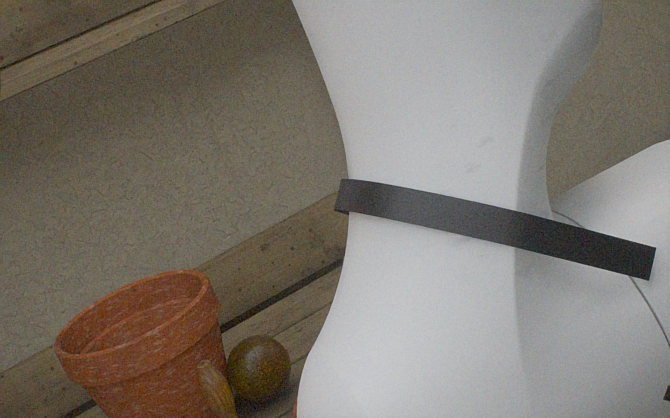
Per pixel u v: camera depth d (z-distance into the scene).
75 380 1.160
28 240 1.440
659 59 1.880
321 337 0.414
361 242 0.407
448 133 0.379
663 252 0.399
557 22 0.380
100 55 1.243
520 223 0.373
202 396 1.180
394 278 0.388
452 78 0.377
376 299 0.392
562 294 0.383
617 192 0.423
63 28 1.357
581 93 1.815
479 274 0.375
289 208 1.604
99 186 1.472
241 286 1.516
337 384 0.388
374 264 0.397
